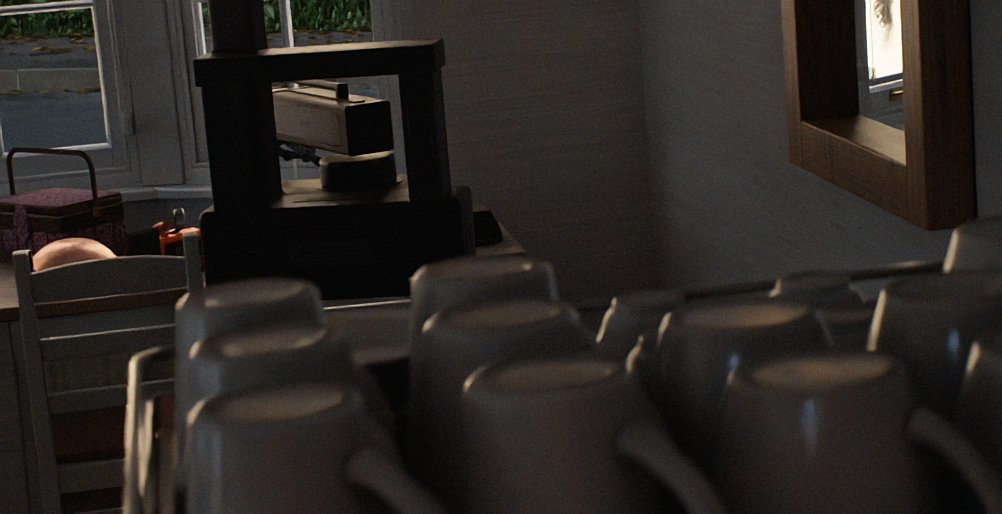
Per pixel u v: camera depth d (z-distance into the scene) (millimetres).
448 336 873
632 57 5584
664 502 873
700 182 5093
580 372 796
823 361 825
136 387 1053
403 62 3802
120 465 4599
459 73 5521
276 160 4063
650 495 786
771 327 878
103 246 4894
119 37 5816
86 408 4544
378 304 4576
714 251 5028
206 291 985
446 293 963
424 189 3847
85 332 4710
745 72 4584
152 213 5912
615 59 5578
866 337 1015
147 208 5908
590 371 797
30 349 4479
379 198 3905
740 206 4745
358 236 3874
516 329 866
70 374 5838
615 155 5623
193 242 4480
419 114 3821
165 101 5831
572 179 5616
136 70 5824
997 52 3174
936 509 800
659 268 5649
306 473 756
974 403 816
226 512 760
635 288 5695
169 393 1141
